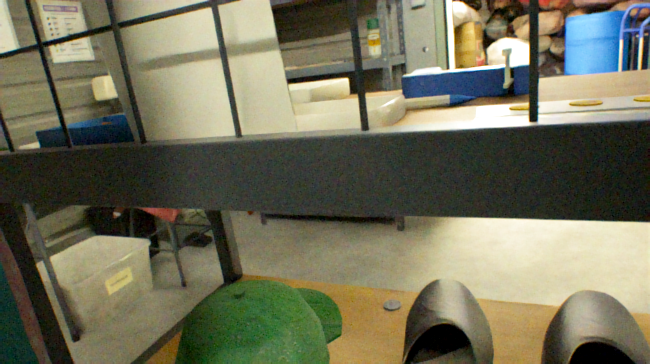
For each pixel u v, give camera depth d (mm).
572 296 454
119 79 290
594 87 327
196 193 249
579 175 164
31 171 309
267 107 255
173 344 535
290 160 215
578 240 1894
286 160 216
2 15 1851
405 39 2327
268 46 237
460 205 188
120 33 271
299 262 2062
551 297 1517
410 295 574
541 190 172
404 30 2314
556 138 164
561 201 170
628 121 153
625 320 401
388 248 2081
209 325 418
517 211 179
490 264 1802
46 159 297
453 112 295
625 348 349
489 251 1913
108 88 2052
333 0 2385
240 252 2265
